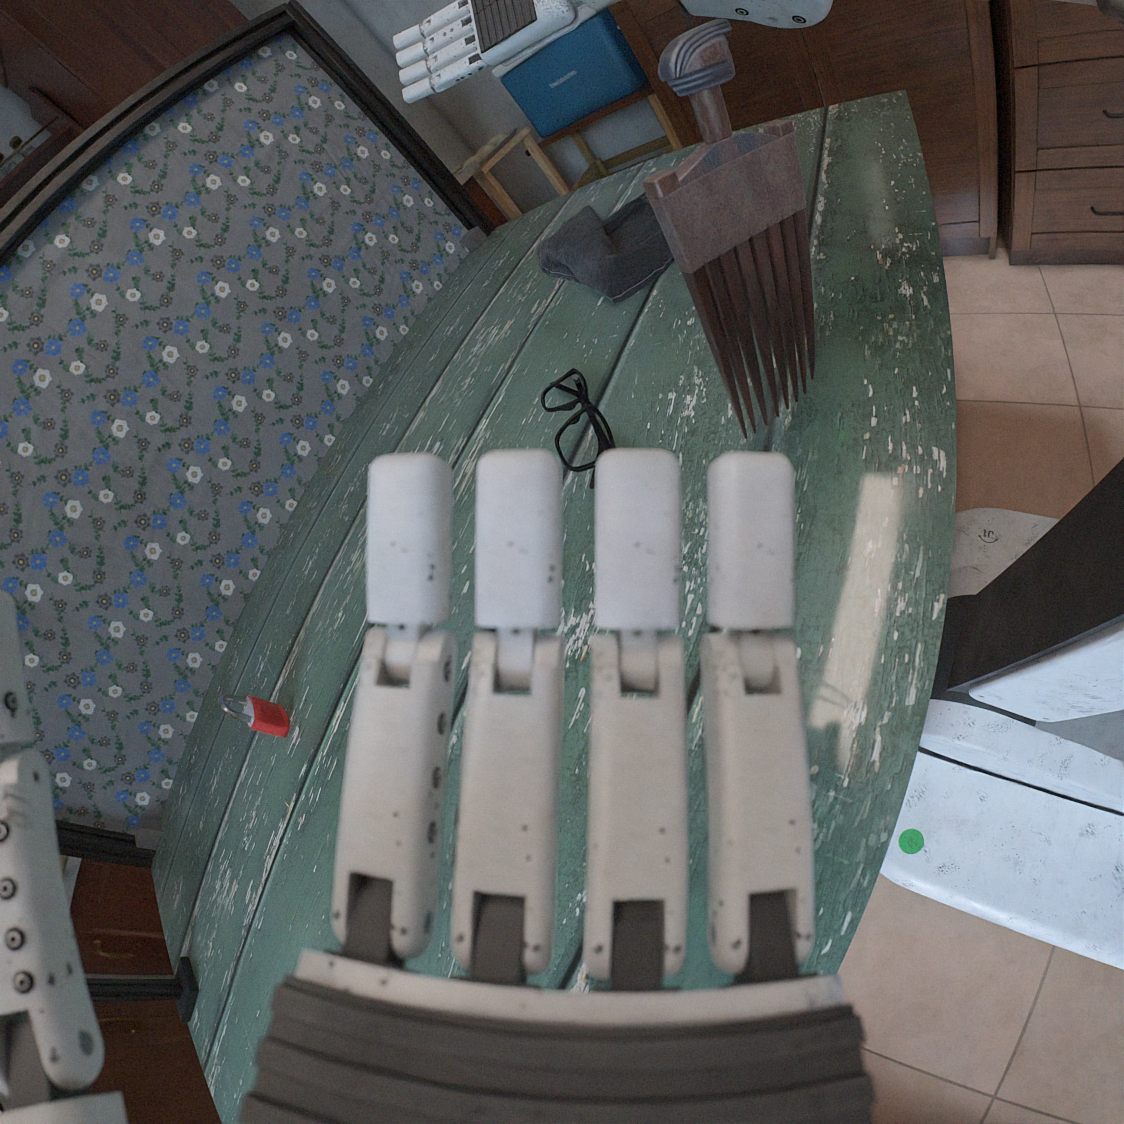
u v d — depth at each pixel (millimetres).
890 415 232
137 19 522
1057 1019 334
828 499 236
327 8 1061
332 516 609
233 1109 233
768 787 61
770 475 70
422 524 74
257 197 569
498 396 491
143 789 560
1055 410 742
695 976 162
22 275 350
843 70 733
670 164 584
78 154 338
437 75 282
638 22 803
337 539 564
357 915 56
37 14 359
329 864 317
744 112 952
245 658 592
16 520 407
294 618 541
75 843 443
